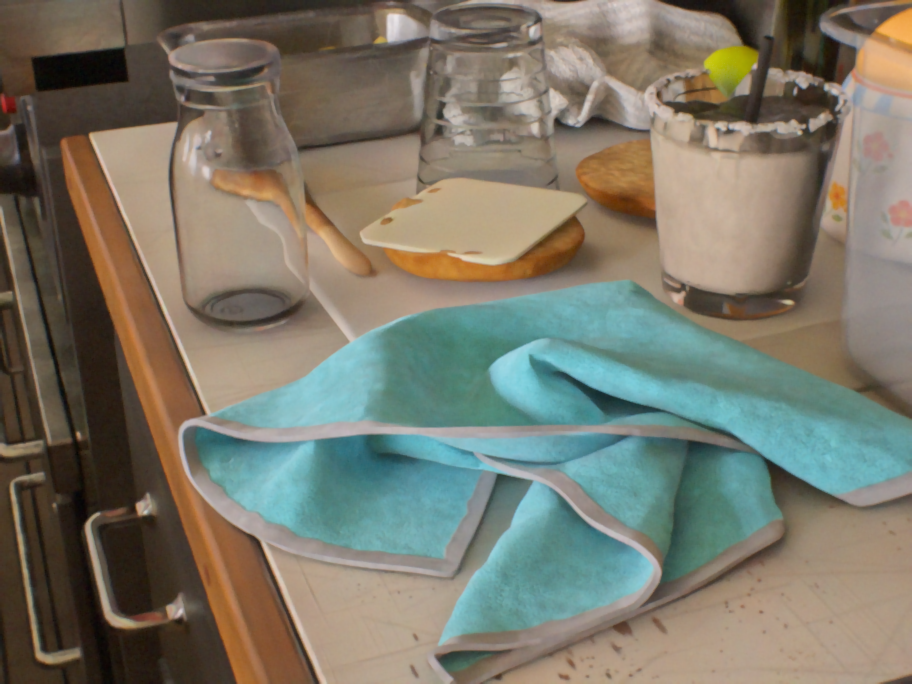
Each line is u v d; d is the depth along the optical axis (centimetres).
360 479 51.9
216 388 59.0
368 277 68.8
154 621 70.1
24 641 184.8
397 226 68.5
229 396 58.4
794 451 50.0
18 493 158.7
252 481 52.0
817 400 51.8
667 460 48.9
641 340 57.8
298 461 50.5
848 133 68.1
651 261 69.9
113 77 93.6
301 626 44.9
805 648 43.4
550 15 95.0
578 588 45.4
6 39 90.2
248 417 53.3
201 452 53.6
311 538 48.4
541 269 65.6
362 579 47.0
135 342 63.5
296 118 83.8
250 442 54.6
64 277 95.5
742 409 50.2
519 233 66.3
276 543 48.4
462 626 43.5
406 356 55.4
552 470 48.2
